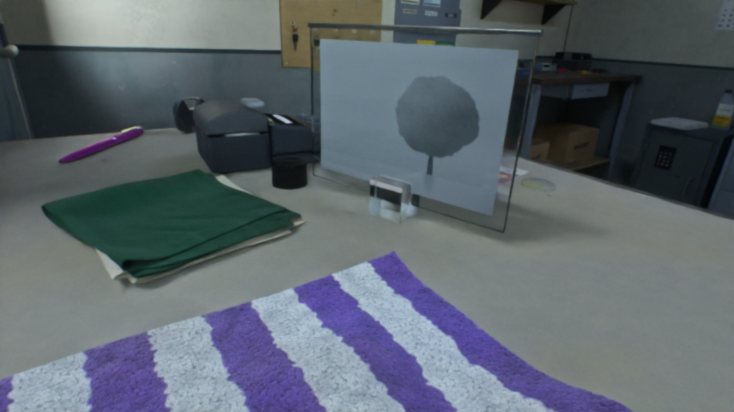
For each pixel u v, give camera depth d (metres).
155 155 0.431
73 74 1.585
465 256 0.260
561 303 0.218
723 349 0.190
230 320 0.186
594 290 0.231
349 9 2.156
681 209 0.355
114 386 0.150
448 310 0.199
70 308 0.196
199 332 0.178
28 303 0.198
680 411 0.156
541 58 3.296
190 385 0.151
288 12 1.974
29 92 1.526
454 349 0.176
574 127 3.300
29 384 0.149
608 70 3.338
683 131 2.654
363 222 0.300
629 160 3.340
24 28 1.462
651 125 2.793
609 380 0.169
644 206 0.357
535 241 0.284
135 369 0.157
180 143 0.480
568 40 3.435
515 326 0.198
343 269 0.239
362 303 0.202
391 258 0.234
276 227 0.271
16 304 0.197
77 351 0.170
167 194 0.306
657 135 2.778
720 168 2.665
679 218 0.335
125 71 1.680
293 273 0.233
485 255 0.263
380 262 0.232
